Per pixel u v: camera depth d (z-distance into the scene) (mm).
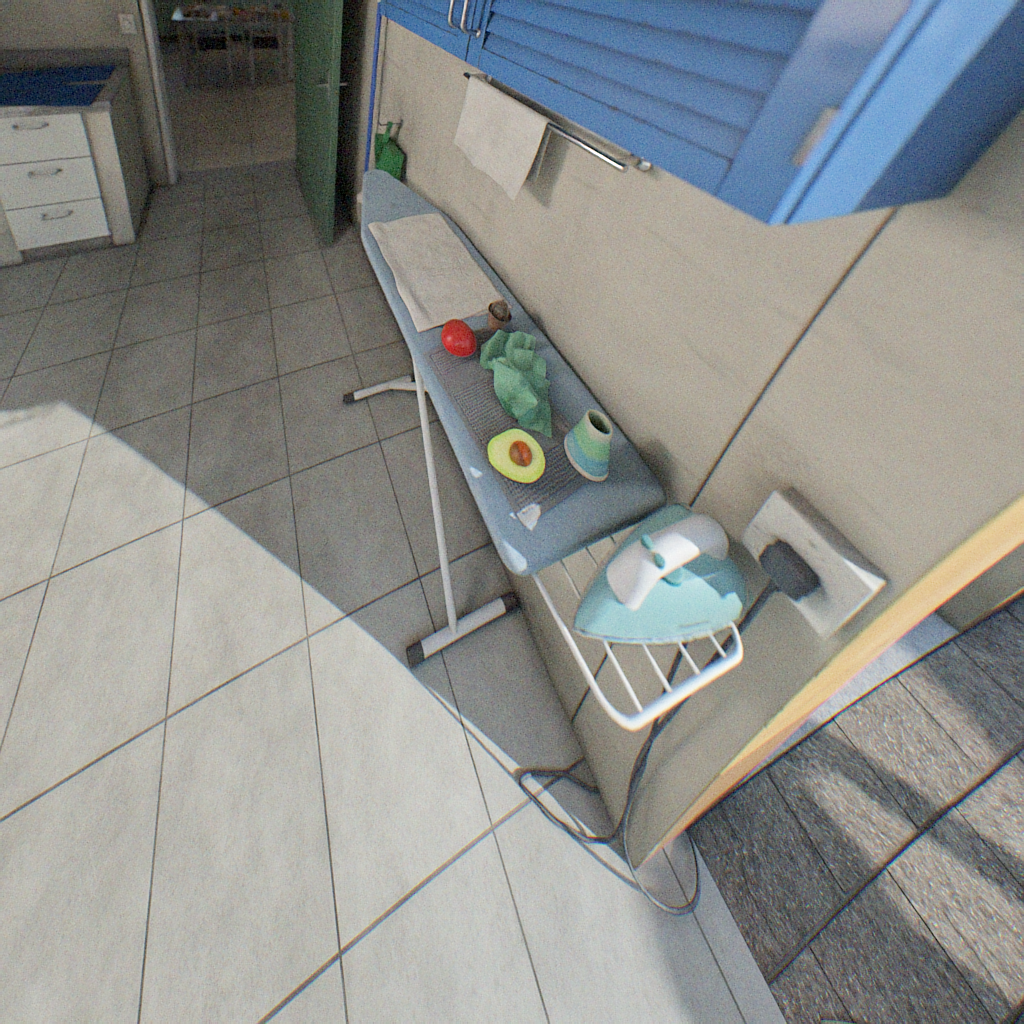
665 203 713
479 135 1065
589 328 889
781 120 373
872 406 528
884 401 519
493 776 1036
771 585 600
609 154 802
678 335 719
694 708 790
